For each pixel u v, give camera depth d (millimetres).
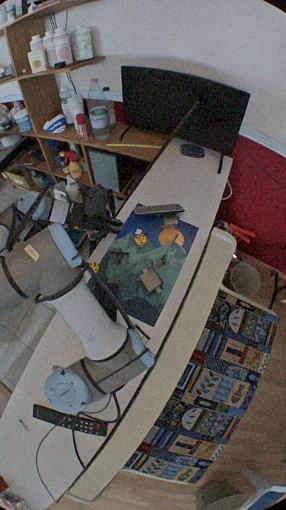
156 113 764
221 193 750
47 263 268
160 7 327
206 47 457
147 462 588
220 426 651
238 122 618
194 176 788
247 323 860
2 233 373
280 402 982
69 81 845
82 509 562
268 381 1077
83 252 1538
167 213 671
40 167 1324
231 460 811
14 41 418
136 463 587
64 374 332
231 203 1144
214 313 893
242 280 1306
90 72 760
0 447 350
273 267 1396
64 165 1199
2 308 257
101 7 363
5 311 266
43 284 275
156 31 460
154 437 653
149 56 594
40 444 382
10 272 252
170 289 596
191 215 705
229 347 816
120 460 362
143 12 372
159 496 689
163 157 840
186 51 511
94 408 454
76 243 1427
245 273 1246
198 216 703
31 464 337
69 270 289
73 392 306
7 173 1617
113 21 445
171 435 651
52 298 278
